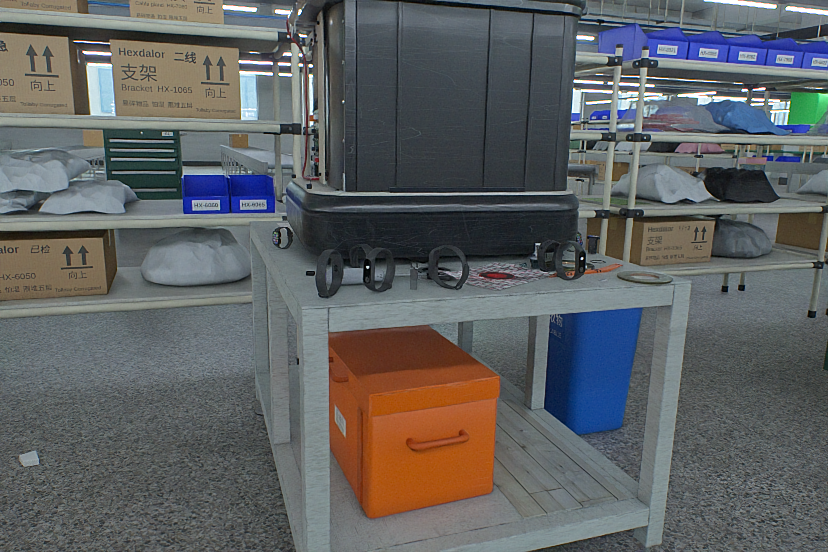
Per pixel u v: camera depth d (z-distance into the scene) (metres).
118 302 2.105
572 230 1.312
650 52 2.608
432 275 1.072
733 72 2.726
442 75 1.185
